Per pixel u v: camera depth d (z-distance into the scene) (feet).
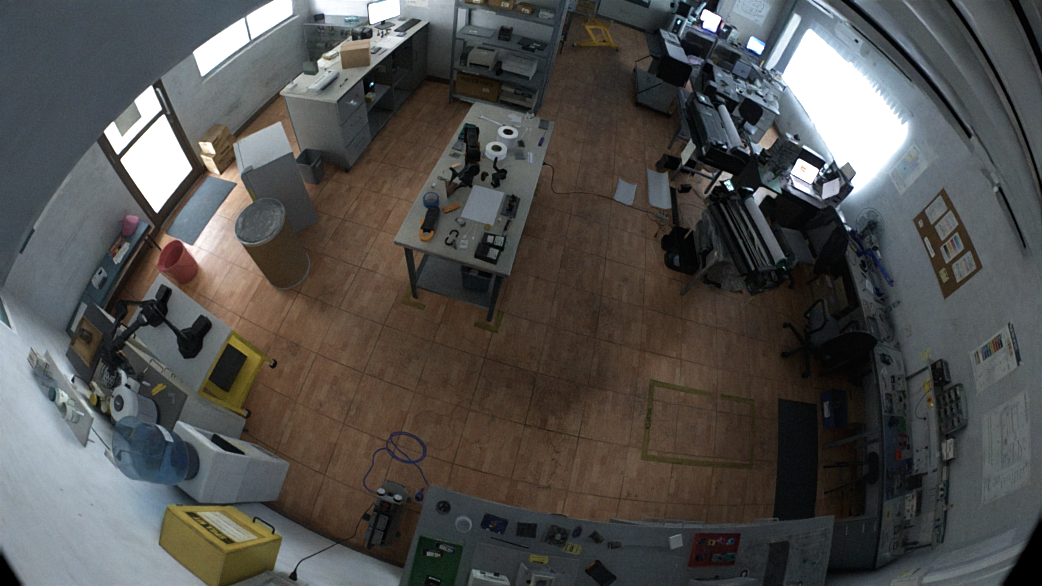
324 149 10.433
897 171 8.716
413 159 11.896
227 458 4.023
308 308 8.453
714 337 9.732
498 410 7.880
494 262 6.874
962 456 3.073
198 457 3.565
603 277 10.349
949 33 0.259
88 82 0.238
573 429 7.841
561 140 13.612
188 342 4.975
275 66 12.132
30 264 3.257
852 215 11.434
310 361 7.726
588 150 13.529
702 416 8.316
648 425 8.065
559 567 3.903
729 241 8.230
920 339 6.551
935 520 2.665
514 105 13.666
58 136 0.211
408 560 3.721
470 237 7.209
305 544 4.462
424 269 8.819
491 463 7.172
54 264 4.226
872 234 9.415
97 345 3.973
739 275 7.871
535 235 10.826
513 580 3.731
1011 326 2.572
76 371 3.735
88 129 0.272
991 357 3.187
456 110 13.784
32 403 1.338
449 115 13.537
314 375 7.562
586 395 8.351
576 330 9.298
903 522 3.888
